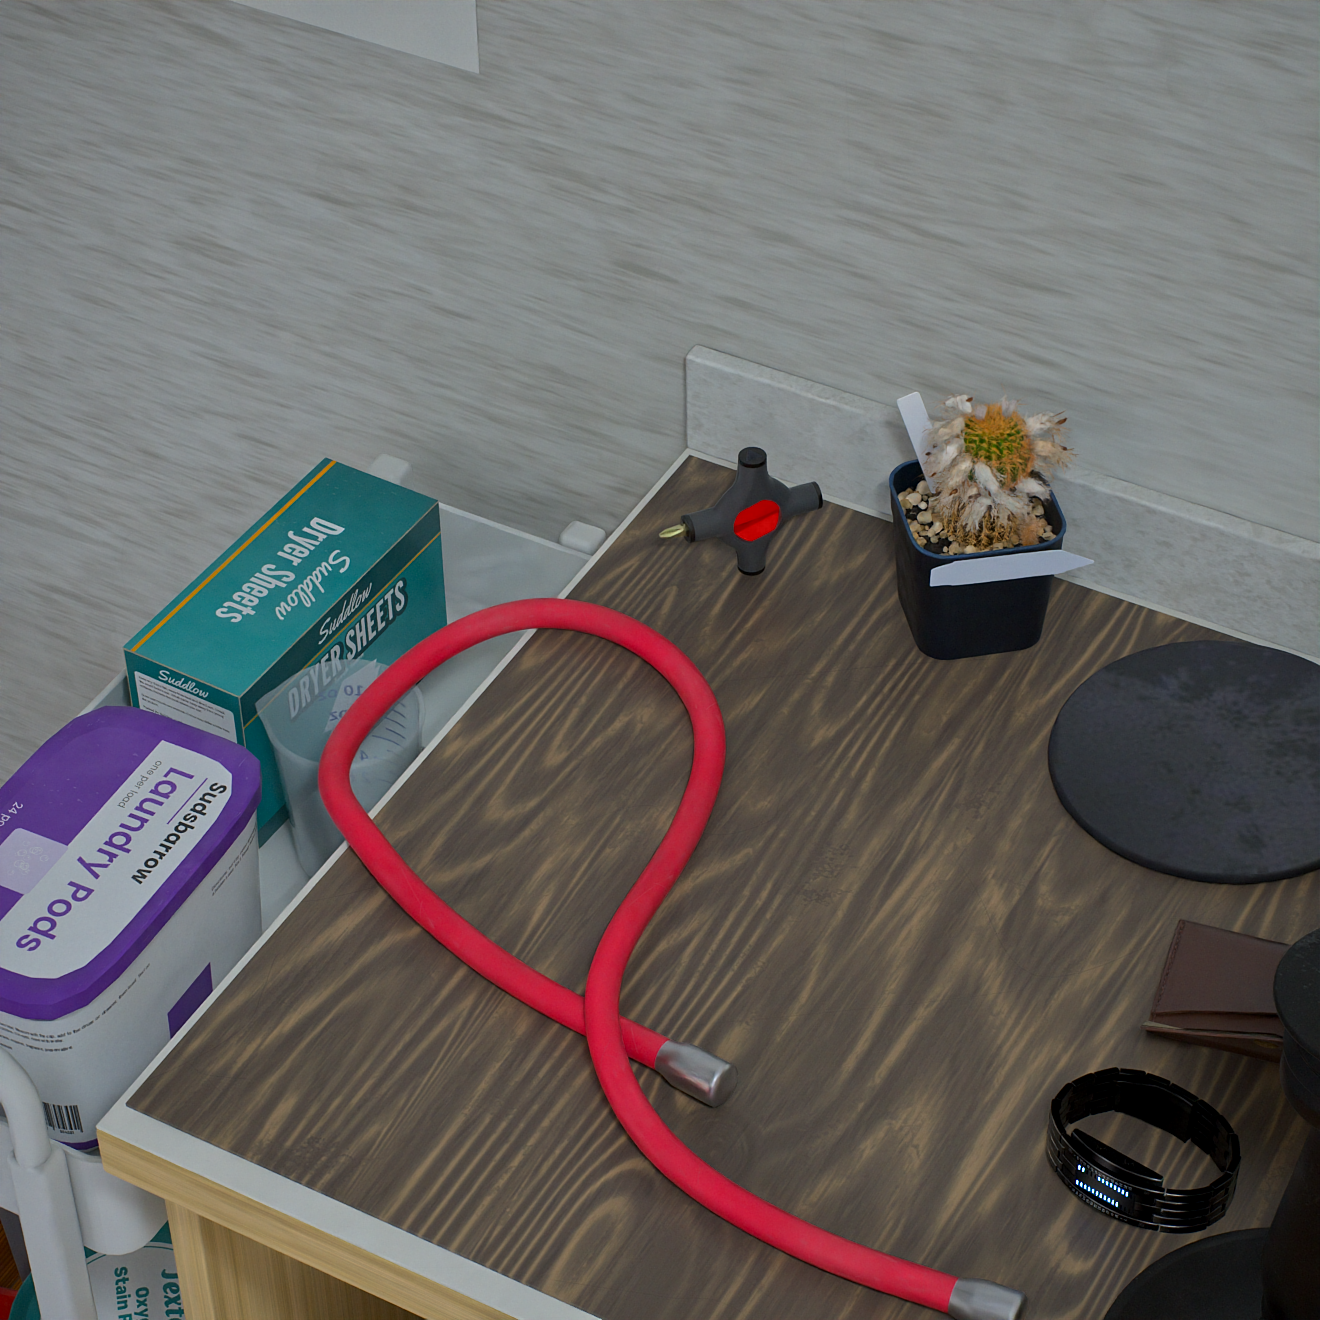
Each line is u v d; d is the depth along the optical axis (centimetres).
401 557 171.8
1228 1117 138.0
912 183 155.9
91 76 179.4
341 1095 139.5
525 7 161.2
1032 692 157.5
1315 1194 116.6
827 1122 138.1
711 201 162.8
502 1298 131.9
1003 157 152.4
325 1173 136.4
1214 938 144.5
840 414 165.2
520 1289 132.2
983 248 156.1
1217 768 152.2
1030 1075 139.8
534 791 152.9
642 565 164.8
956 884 148.2
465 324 176.6
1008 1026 141.9
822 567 164.5
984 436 153.2
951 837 150.4
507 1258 133.0
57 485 202.8
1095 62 146.7
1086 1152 133.2
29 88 182.5
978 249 156.3
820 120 156.4
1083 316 155.6
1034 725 155.8
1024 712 156.5
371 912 147.4
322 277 179.9
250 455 192.0
